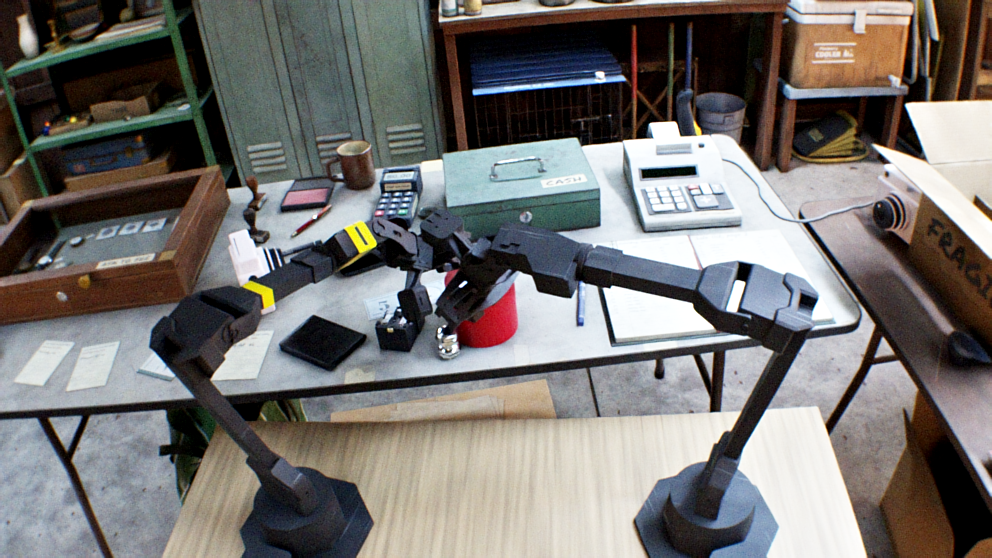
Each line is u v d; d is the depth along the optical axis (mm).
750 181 1565
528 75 2798
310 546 1031
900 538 1525
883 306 1183
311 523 1012
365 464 1201
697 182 1505
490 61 2968
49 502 1892
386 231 1044
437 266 1099
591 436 1211
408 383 1154
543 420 1251
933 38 2720
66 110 3217
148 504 1885
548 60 2928
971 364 1022
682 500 990
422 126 3012
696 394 2074
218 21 2668
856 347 2159
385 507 1125
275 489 1022
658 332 1164
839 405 1579
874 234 1362
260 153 3023
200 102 2978
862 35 2705
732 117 3090
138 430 2128
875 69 2797
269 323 1296
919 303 1179
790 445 1147
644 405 2060
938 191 1034
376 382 1148
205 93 3070
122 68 3048
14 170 3091
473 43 3199
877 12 2641
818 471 1096
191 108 2876
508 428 1243
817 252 1329
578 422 1240
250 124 2943
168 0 2593
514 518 1090
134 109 2929
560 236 861
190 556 1061
